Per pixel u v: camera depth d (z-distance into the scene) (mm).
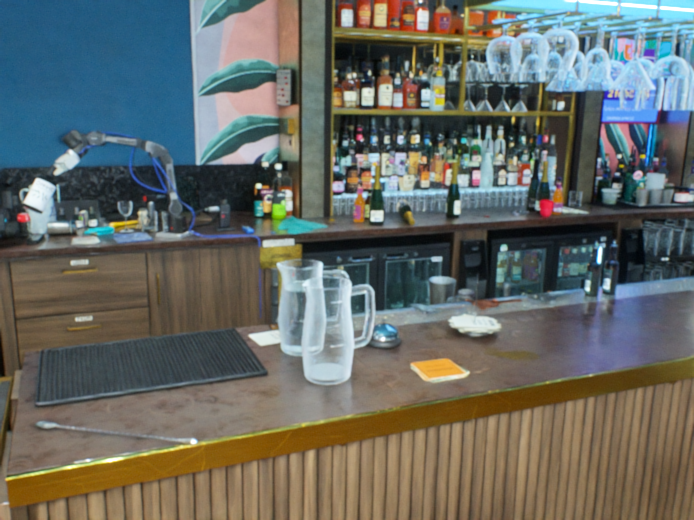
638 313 1896
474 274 3872
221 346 1567
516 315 1858
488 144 4338
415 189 4273
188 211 3908
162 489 1437
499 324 1720
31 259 2936
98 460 1080
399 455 1668
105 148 3676
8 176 3511
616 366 1508
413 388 1371
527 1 1785
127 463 1095
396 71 3963
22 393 1320
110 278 3099
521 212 4114
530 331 1729
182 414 1242
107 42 3565
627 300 2021
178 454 1126
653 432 1994
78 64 3535
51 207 3271
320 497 1596
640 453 1995
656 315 1881
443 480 1724
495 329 1696
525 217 3969
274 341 1622
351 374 1436
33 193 2864
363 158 4032
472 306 1915
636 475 2012
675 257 4443
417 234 3655
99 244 3040
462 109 4102
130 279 3134
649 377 1524
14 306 2971
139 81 3667
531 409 1791
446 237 3849
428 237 3919
